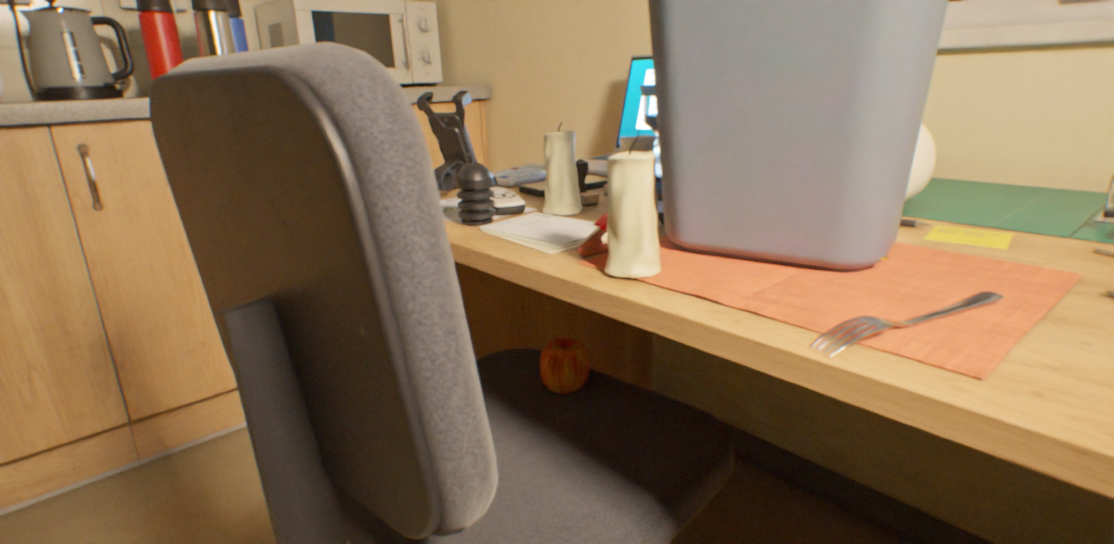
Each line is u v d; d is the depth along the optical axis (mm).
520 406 859
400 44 1944
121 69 1785
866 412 1244
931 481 1176
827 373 399
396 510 491
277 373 532
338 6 1794
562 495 673
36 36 1461
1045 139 931
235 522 1348
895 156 515
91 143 1327
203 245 598
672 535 668
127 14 1770
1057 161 926
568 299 585
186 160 543
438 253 404
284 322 516
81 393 1403
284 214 437
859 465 1281
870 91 492
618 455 741
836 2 483
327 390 503
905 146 518
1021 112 946
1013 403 342
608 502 660
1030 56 922
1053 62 904
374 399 443
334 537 604
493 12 1852
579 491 679
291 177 407
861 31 480
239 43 1604
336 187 369
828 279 541
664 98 597
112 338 1423
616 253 572
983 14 1015
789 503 1352
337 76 369
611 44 1532
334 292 425
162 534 1319
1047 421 324
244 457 1585
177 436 1617
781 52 517
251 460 1571
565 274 592
